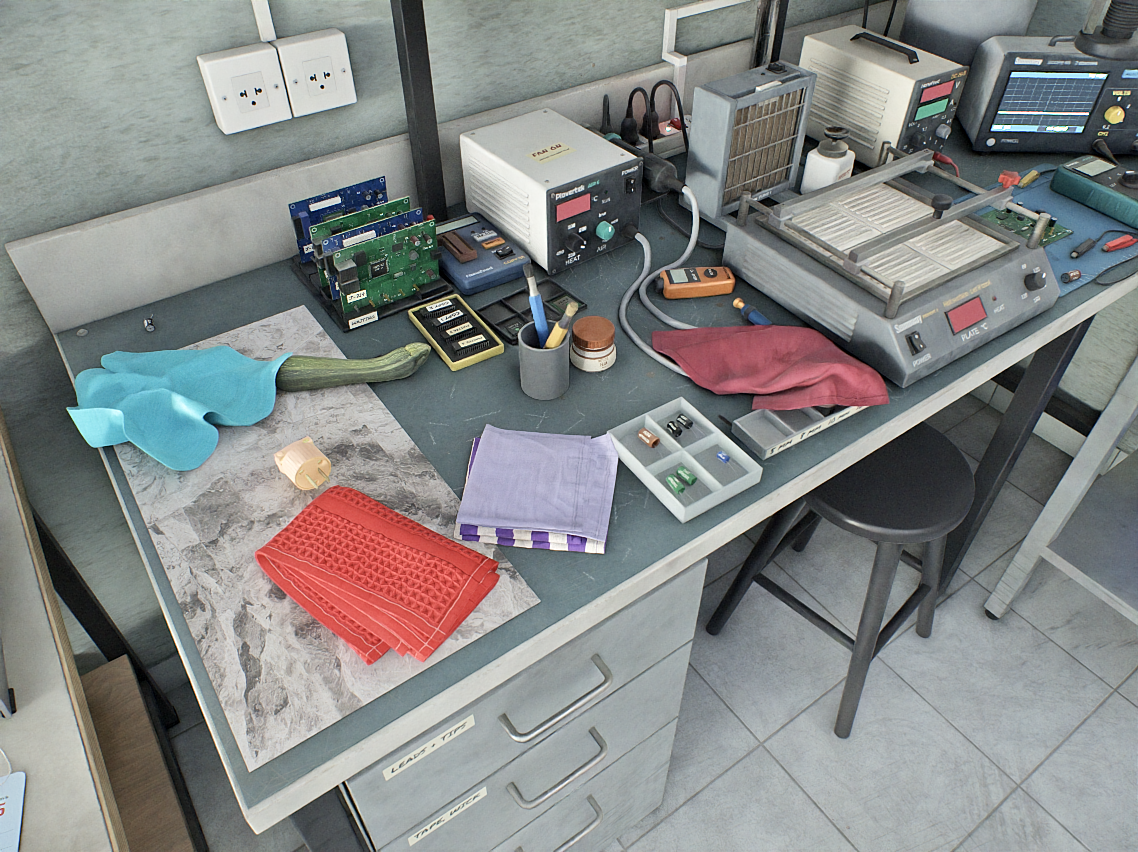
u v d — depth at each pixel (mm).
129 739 1169
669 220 1161
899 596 1630
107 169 940
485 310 1007
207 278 1052
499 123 1117
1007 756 1393
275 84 966
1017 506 1801
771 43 1243
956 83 1191
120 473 812
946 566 1555
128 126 928
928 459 1258
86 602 1173
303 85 986
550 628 685
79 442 1112
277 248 1085
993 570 1676
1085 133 1280
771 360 907
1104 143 1276
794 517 1318
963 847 1287
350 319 972
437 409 880
